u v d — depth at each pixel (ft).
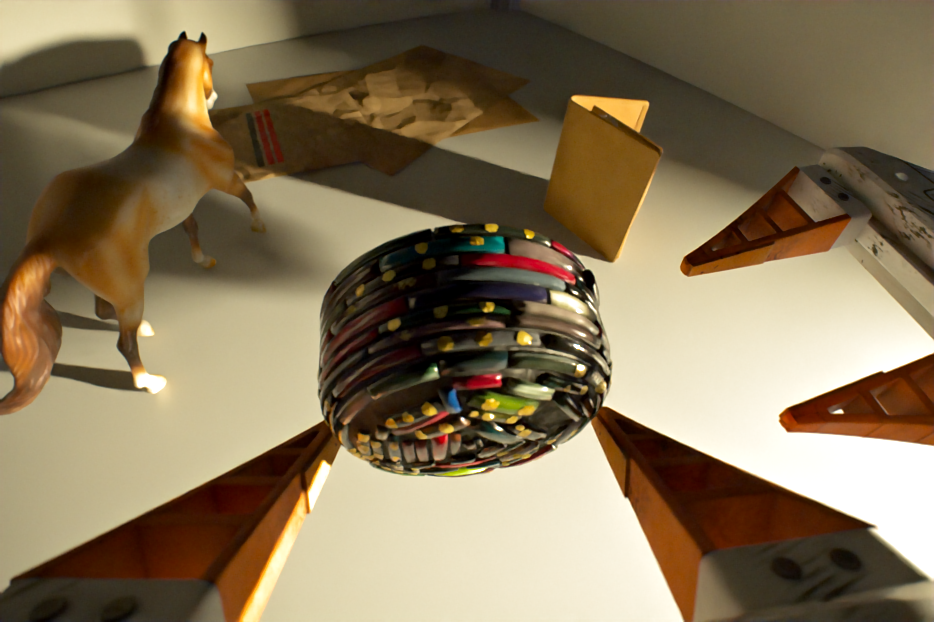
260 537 0.261
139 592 0.201
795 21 2.077
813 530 0.265
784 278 1.427
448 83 2.046
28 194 1.187
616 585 0.751
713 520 0.286
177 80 0.845
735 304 1.304
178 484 0.752
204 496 0.299
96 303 0.767
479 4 2.983
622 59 2.685
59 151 1.342
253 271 1.123
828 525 0.257
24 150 1.320
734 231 0.536
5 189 1.187
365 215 1.337
